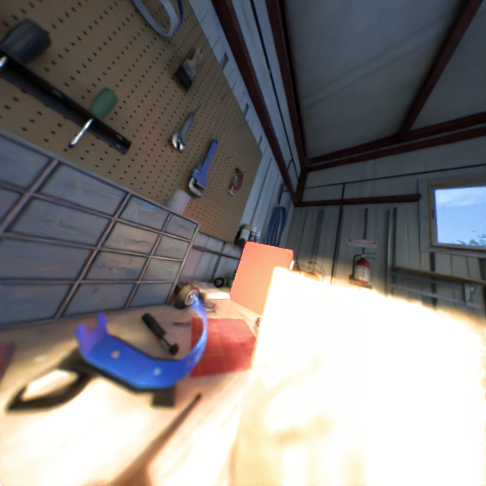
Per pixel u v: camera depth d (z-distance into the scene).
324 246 1.554
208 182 0.604
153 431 0.128
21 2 0.229
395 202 1.319
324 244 1.562
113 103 0.308
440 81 1.072
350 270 1.329
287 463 0.053
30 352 0.161
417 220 1.178
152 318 0.270
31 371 0.144
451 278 0.917
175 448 0.121
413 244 1.139
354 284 1.182
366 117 1.412
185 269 0.584
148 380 0.155
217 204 0.666
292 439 0.054
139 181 0.395
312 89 1.335
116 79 0.332
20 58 0.217
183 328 0.288
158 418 0.138
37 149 0.182
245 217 0.931
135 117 0.370
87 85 0.297
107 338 0.164
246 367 0.232
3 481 0.087
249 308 0.497
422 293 1.015
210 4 0.533
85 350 0.139
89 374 0.154
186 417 0.145
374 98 1.260
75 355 0.139
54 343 0.180
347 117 1.455
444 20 0.849
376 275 1.205
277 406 0.072
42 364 0.153
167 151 0.448
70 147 0.271
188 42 0.461
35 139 0.254
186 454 0.120
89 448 0.108
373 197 1.395
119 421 0.127
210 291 0.523
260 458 0.074
